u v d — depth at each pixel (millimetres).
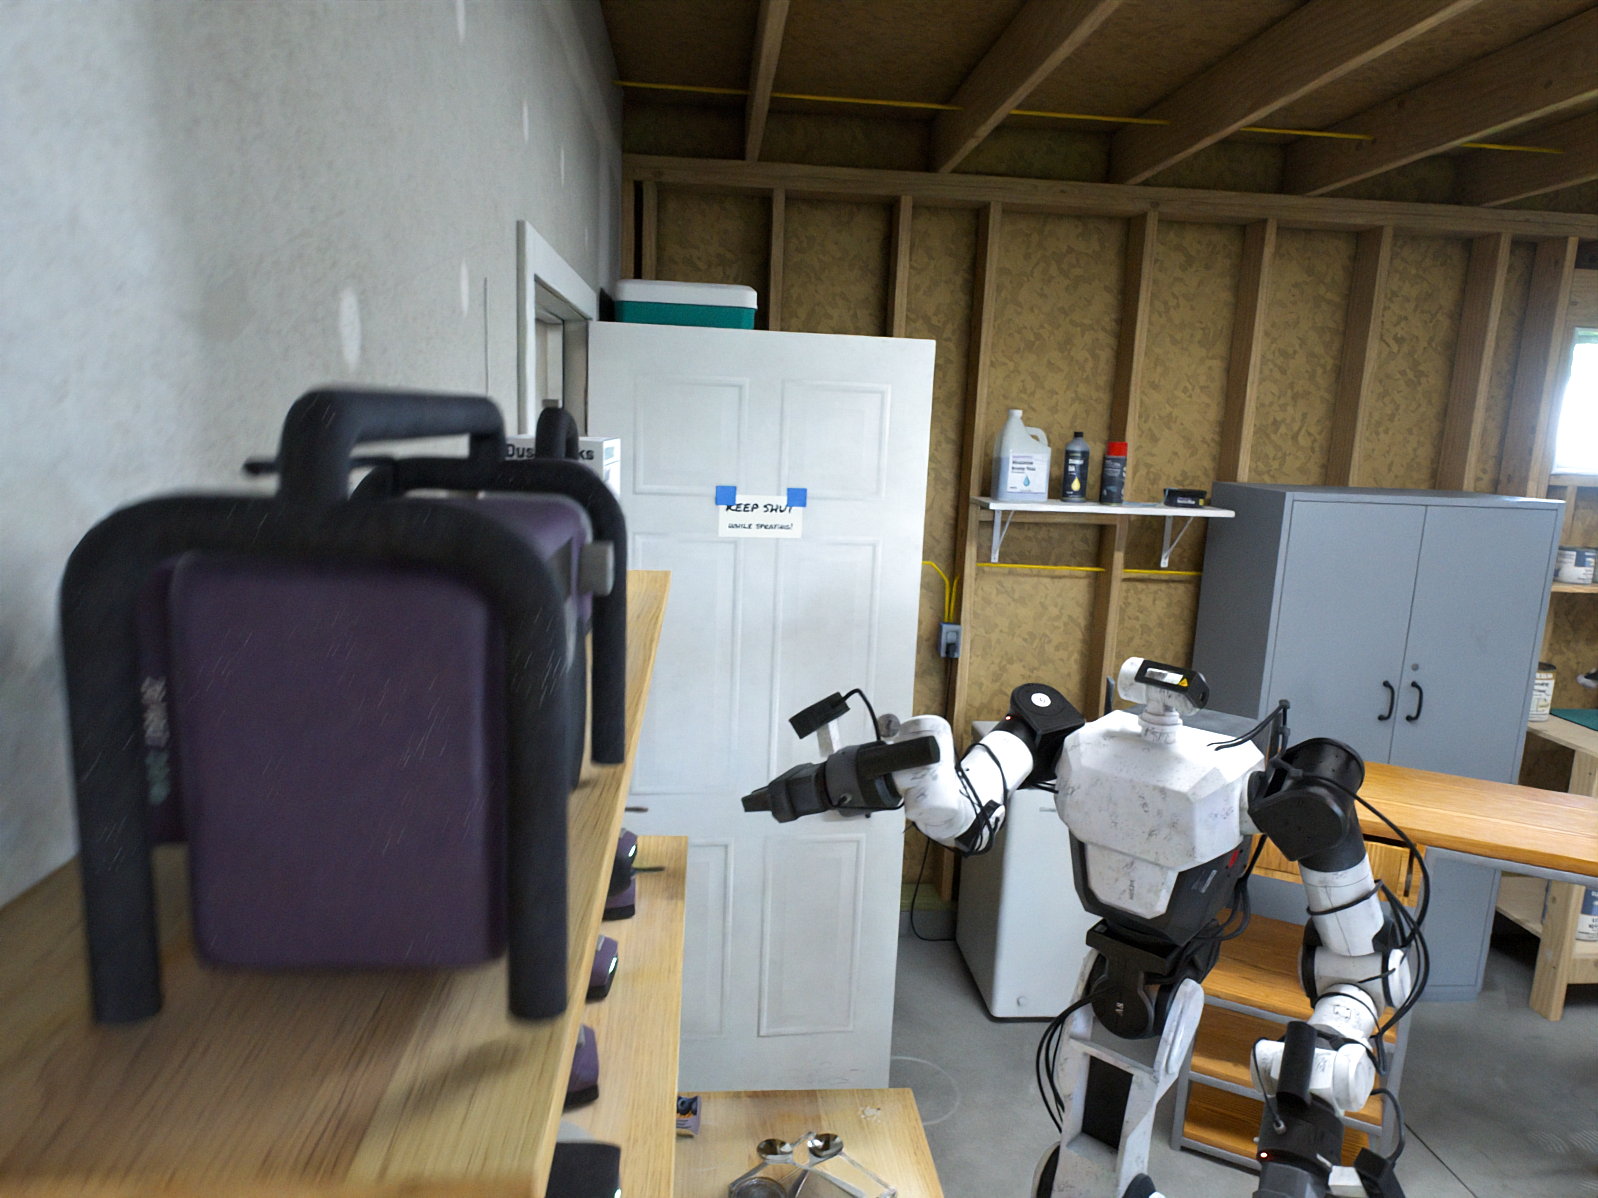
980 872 3382
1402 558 3156
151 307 523
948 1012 3286
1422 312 3636
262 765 333
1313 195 3384
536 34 1626
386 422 346
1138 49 2656
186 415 561
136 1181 277
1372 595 3170
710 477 2436
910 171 3274
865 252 3443
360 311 838
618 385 2364
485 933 352
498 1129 302
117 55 488
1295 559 3128
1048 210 3420
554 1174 668
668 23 2611
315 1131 298
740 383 2405
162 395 535
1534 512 3164
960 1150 2667
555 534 450
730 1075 2737
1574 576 3564
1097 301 3535
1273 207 3388
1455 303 3639
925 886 3855
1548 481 3644
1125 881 1542
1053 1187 1642
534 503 515
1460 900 3391
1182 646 3790
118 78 489
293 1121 302
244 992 366
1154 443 3642
